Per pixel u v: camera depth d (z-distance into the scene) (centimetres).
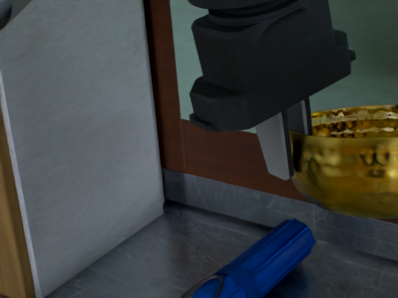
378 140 55.4
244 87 54.4
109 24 95.2
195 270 97.0
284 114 57.9
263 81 55.0
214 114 55.0
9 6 43.6
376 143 55.5
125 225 103.9
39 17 86.4
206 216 108.3
